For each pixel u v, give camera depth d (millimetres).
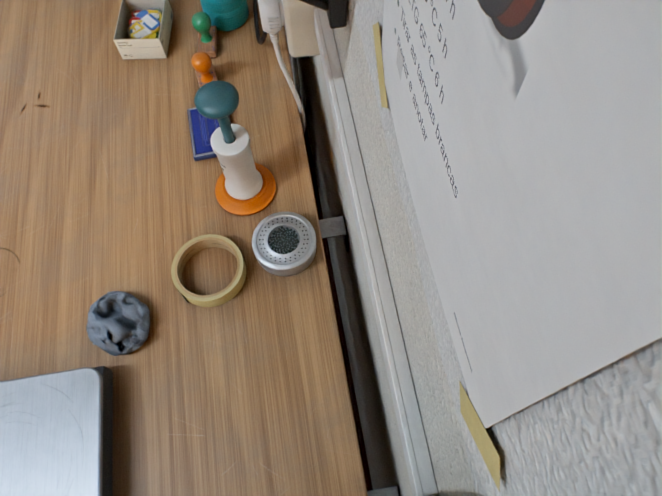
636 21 91
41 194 765
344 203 774
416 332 369
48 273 714
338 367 652
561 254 130
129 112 821
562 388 153
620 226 104
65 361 664
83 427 587
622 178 101
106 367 636
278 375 650
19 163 788
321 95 876
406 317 400
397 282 415
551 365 146
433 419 358
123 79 849
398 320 434
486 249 185
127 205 754
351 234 742
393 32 272
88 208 753
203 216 743
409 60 248
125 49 847
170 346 669
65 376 611
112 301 674
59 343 674
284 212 708
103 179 773
